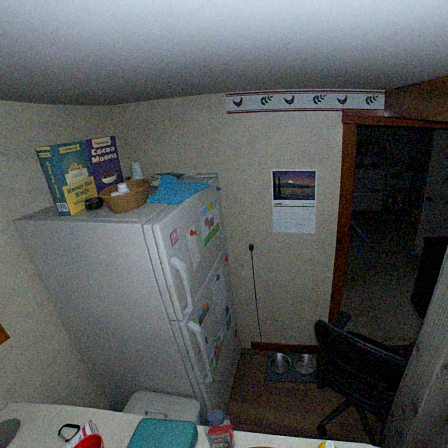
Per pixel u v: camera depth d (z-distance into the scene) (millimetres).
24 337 982
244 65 627
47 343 1073
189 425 773
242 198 1632
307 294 1870
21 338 972
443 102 729
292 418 1584
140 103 1461
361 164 5098
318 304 1897
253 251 1764
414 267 3227
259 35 378
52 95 817
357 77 858
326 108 1371
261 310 1980
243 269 1843
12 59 411
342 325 1581
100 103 1265
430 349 769
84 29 295
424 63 561
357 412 1596
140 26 300
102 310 1043
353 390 1330
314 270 1781
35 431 842
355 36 382
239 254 1796
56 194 899
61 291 1033
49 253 950
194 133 1503
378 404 1230
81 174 992
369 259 3487
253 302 1956
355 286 2954
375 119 1342
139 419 856
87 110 1293
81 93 830
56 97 872
